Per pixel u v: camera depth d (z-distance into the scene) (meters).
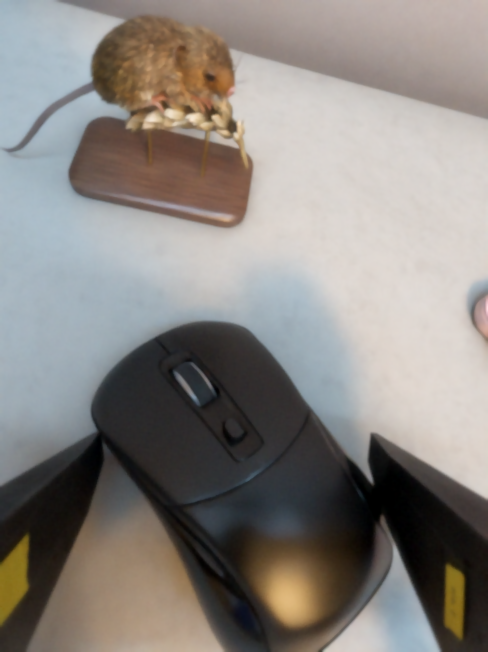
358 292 0.178
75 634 0.114
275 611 0.094
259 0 0.220
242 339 0.137
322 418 0.152
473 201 0.215
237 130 0.155
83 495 0.107
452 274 0.192
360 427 0.154
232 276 0.169
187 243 0.172
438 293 0.186
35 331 0.145
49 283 0.153
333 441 0.117
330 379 0.159
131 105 0.143
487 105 0.257
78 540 0.123
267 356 0.131
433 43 0.229
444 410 0.163
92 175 0.170
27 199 0.166
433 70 0.242
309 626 0.095
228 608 0.095
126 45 0.128
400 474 0.101
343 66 0.246
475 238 0.205
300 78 0.229
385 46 0.233
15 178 0.169
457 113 0.243
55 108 0.150
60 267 0.157
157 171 0.177
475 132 0.239
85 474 0.108
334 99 0.227
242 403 0.114
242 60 0.225
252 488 0.100
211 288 0.165
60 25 0.209
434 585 0.089
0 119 0.179
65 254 0.159
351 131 0.219
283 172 0.198
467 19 0.217
